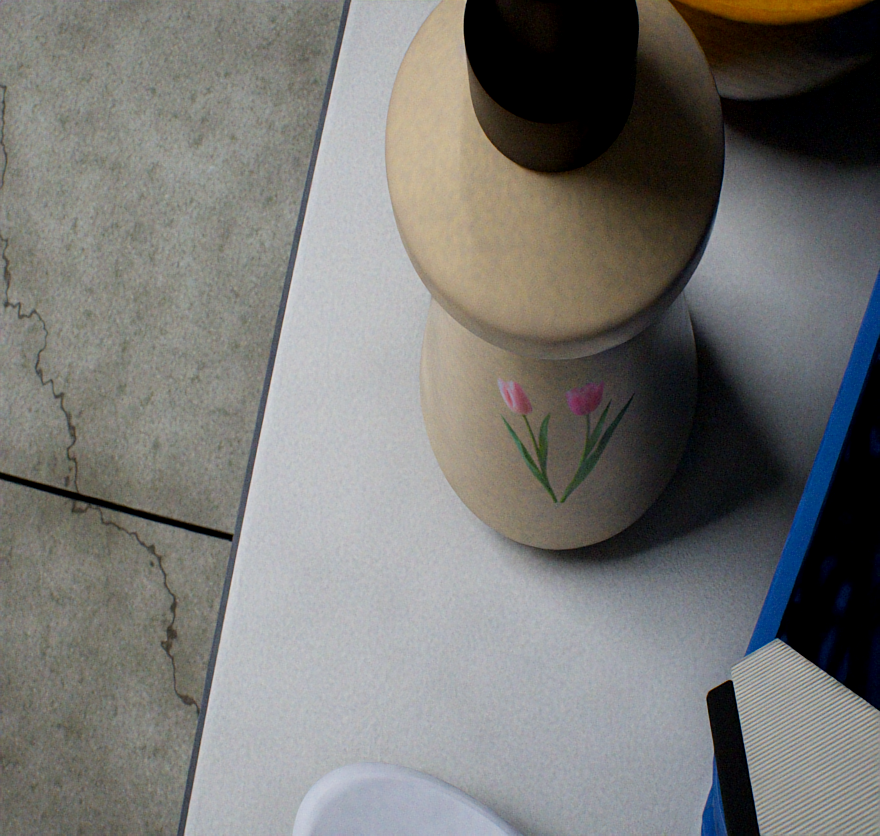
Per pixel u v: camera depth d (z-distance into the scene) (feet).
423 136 0.896
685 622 1.229
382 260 1.338
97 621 4.270
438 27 0.924
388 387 1.305
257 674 1.247
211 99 4.695
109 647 4.247
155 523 4.335
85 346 4.504
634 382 1.053
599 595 1.242
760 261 1.308
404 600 1.254
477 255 0.877
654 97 0.872
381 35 1.399
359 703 1.234
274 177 4.601
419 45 0.929
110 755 4.162
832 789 0.230
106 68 4.762
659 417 1.124
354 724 1.230
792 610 1.204
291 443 1.299
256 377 4.430
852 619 1.197
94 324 4.521
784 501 1.249
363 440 1.294
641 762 1.202
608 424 1.073
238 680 1.247
